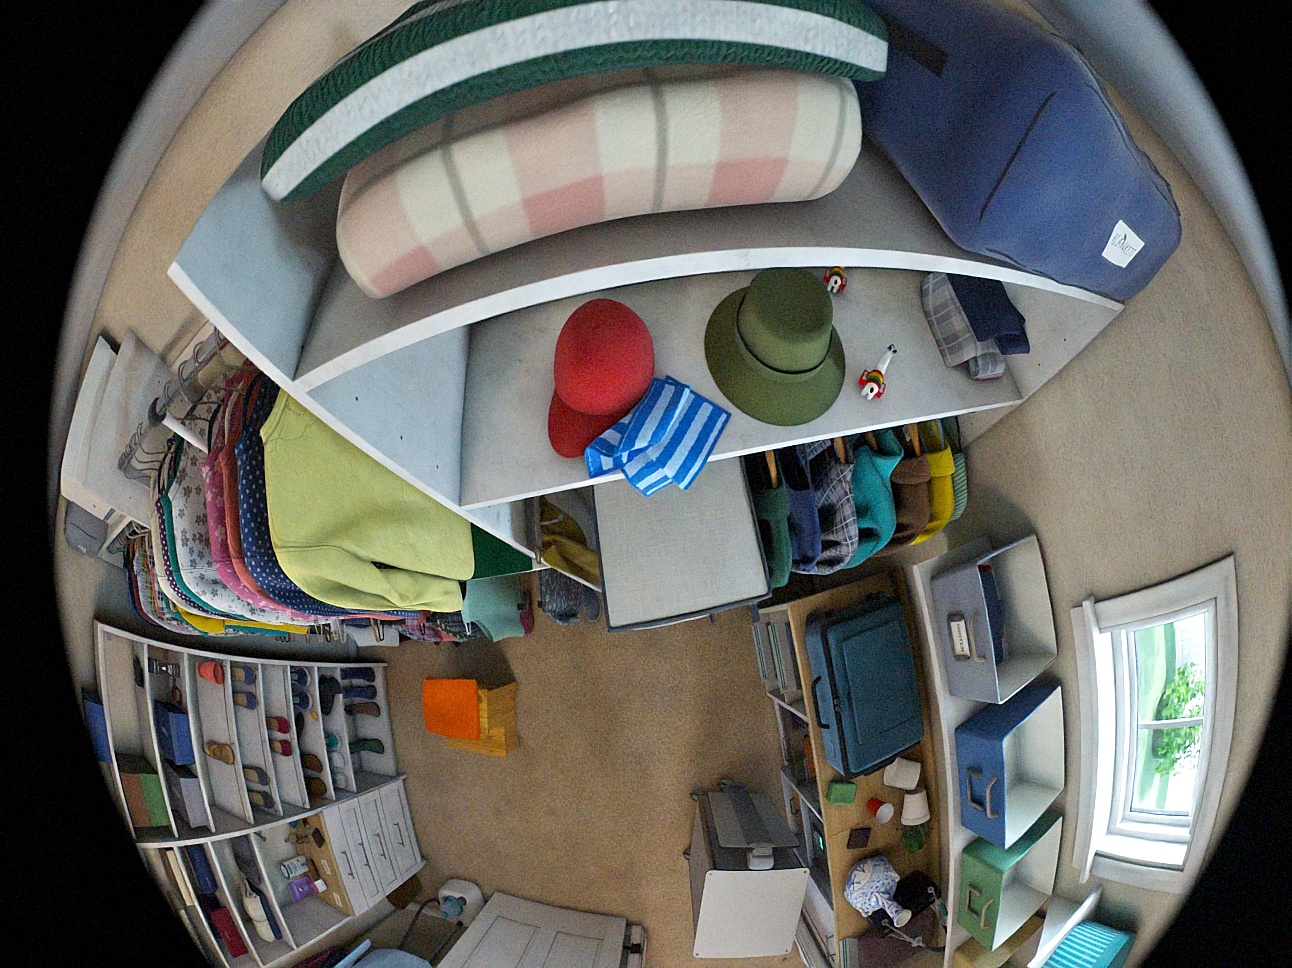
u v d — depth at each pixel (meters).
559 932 1.309
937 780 1.033
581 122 0.163
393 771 1.687
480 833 1.686
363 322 0.237
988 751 0.546
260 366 0.186
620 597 0.685
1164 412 0.269
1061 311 0.484
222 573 0.264
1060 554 0.585
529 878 1.606
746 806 1.443
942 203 0.249
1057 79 0.081
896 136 0.267
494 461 0.585
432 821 1.670
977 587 0.630
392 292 0.222
